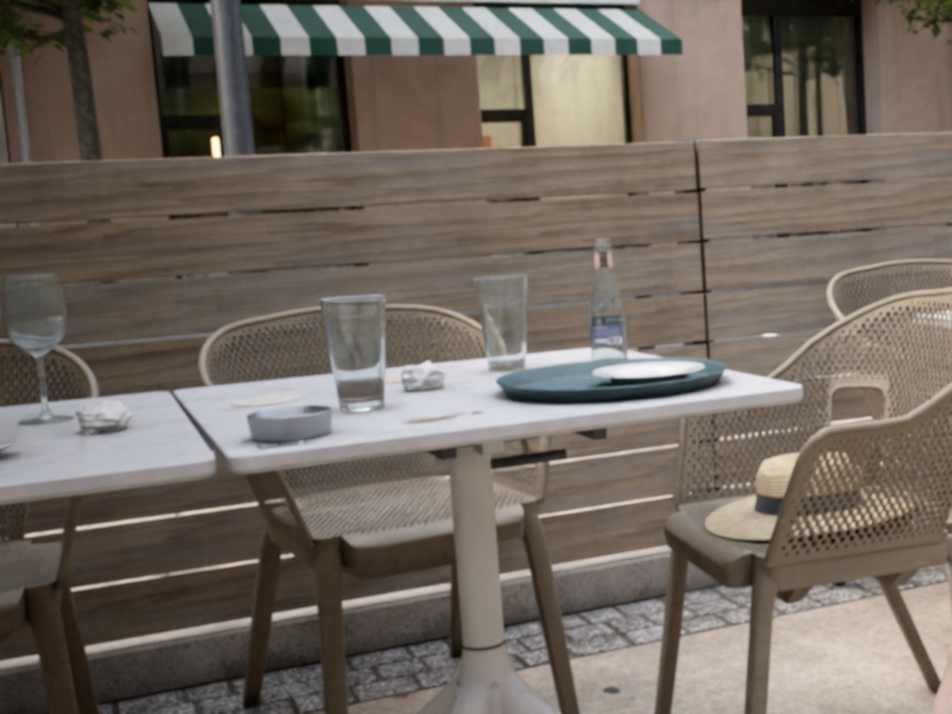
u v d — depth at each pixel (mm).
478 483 2036
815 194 3620
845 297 3388
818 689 2797
